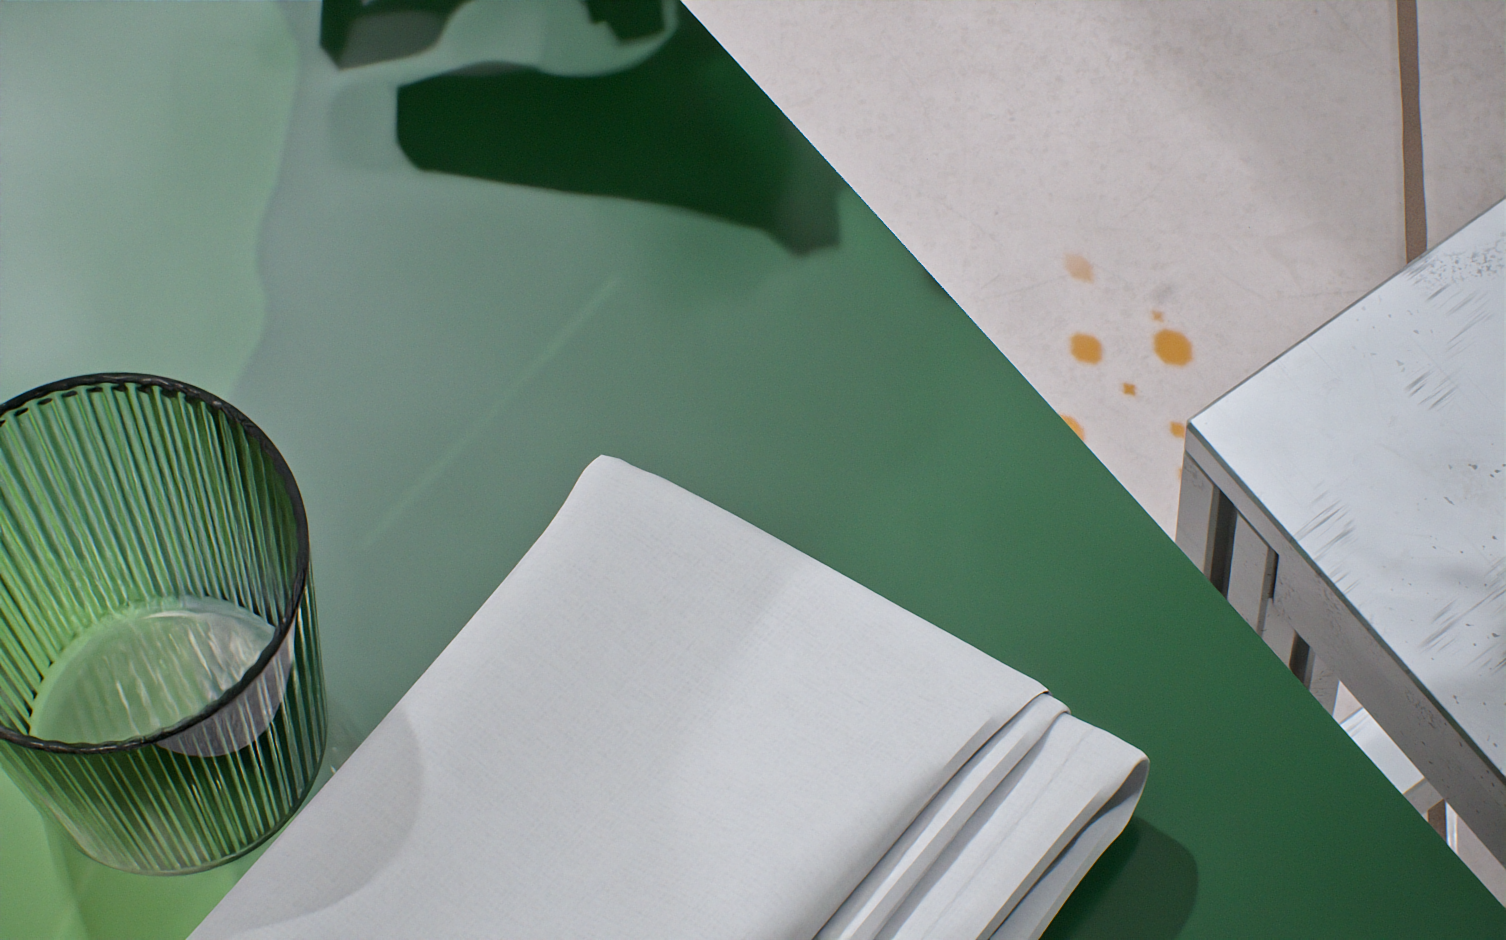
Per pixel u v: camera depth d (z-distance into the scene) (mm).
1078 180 1774
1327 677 1323
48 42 980
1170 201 1768
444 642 910
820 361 935
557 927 831
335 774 856
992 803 861
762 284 944
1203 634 902
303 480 928
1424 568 1173
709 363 936
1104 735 867
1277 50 1797
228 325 946
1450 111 1780
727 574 885
